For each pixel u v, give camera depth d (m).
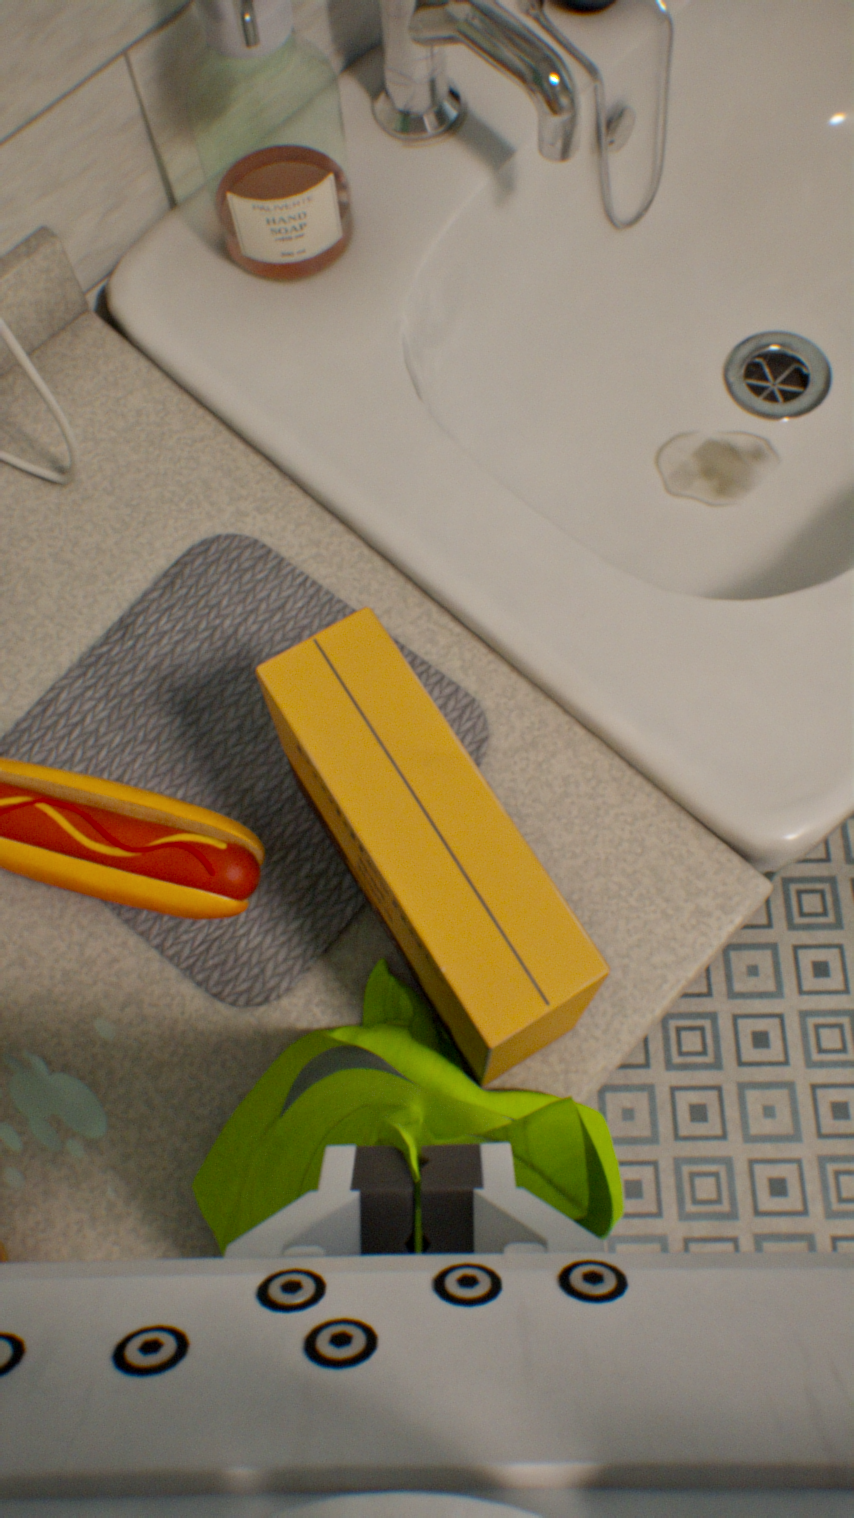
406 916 0.407
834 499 0.761
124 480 0.628
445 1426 0.131
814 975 1.346
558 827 0.552
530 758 0.565
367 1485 0.126
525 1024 0.394
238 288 0.663
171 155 0.660
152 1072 0.522
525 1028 0.395
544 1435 0.130
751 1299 0.151
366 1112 0.248
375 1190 0.195
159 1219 0.501
